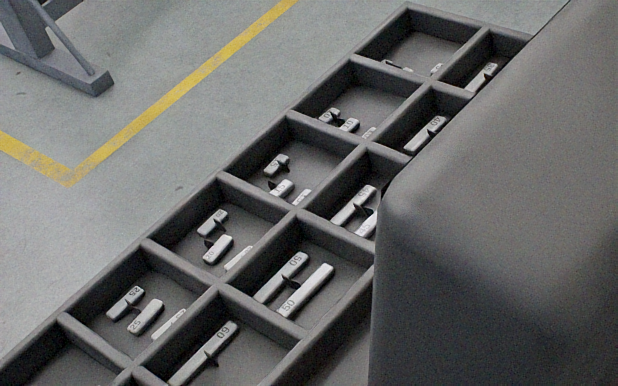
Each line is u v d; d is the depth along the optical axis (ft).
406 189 0.758
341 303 2.494
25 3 8.893
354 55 3.259
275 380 2.372
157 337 2.665
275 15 9.080
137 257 2.847
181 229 2.942
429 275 0.760
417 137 3.001
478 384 0.828
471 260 0.726
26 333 6.872
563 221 0.728
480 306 0.738
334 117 3.171
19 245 7.582
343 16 8.797
